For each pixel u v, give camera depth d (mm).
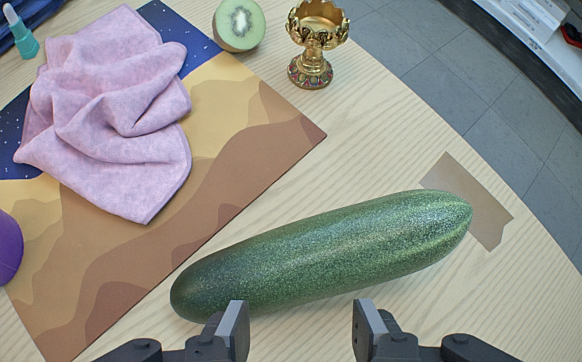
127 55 348
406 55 1350
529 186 1141
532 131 1244
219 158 315
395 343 101
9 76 354
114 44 335
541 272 286
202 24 387
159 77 325
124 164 304
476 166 328
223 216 295
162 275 272
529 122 1261
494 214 308
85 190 277
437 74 1321
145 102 306
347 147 329
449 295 277
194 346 103
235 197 302
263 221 298
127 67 319
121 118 289
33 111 296
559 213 1102
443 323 268
